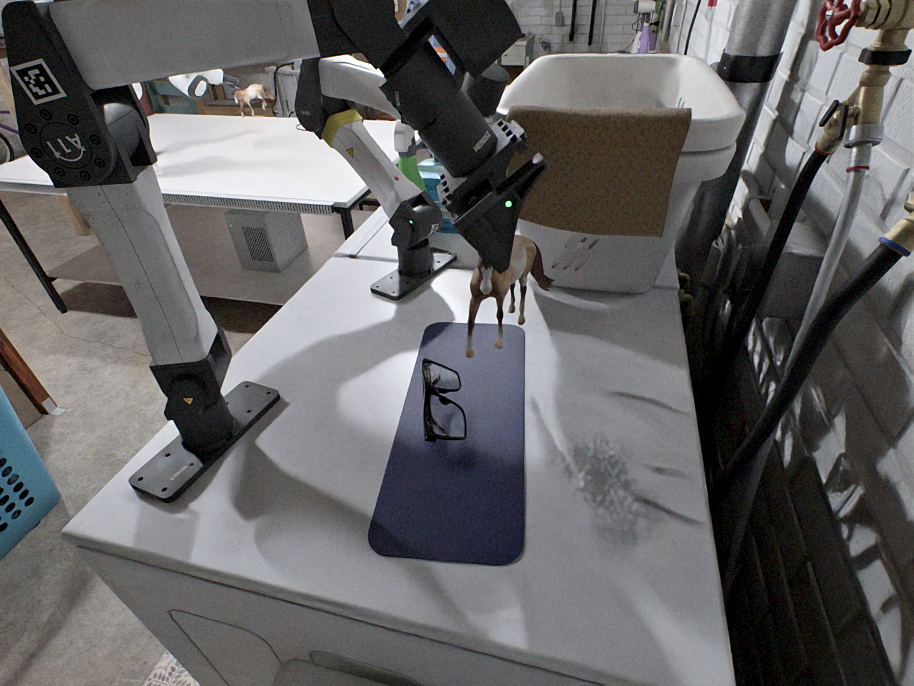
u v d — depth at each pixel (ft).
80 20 1.178
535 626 1.514
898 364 1.811
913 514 1.635
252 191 6.674
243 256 8.532
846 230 1.769
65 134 1.276
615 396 2.298
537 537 1.747
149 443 2.153
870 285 1.258
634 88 3.886
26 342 8.460
